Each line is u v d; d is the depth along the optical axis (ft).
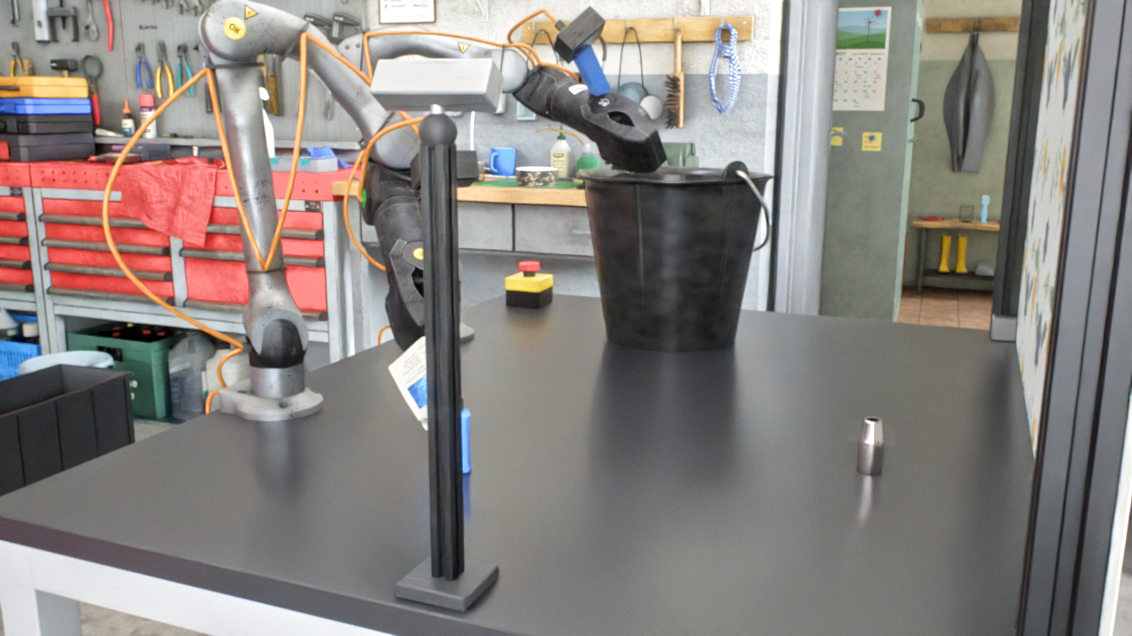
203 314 10.970
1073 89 3.301
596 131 4.546
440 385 2.406
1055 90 4.082
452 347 2.401
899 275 15.396
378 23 11.112
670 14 9.929
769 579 2.590
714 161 10.062
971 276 19.482
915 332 5.381
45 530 2.904
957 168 19.823
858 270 14.123
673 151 8.524
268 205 3.781
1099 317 1.744
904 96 13.444
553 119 4.936
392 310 3.634
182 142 11.980
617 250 4.884
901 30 13.294
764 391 4.272
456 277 2.367
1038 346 3.751
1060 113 3.731
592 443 3.614
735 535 2.852
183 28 11.959
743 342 5.141
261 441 3.620
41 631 3.071
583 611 2.424
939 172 19.960
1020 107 5.064
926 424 3.843
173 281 11.045
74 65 12.620
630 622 2.373
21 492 3.141
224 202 10.558
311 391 4.034
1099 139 1.664
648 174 5.528
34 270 11.764
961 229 20.025
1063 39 3.913
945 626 2.361
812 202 11.244
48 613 3.090
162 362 11.629
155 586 2.818
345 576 2.596
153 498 3.099
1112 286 1.708
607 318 5.139
